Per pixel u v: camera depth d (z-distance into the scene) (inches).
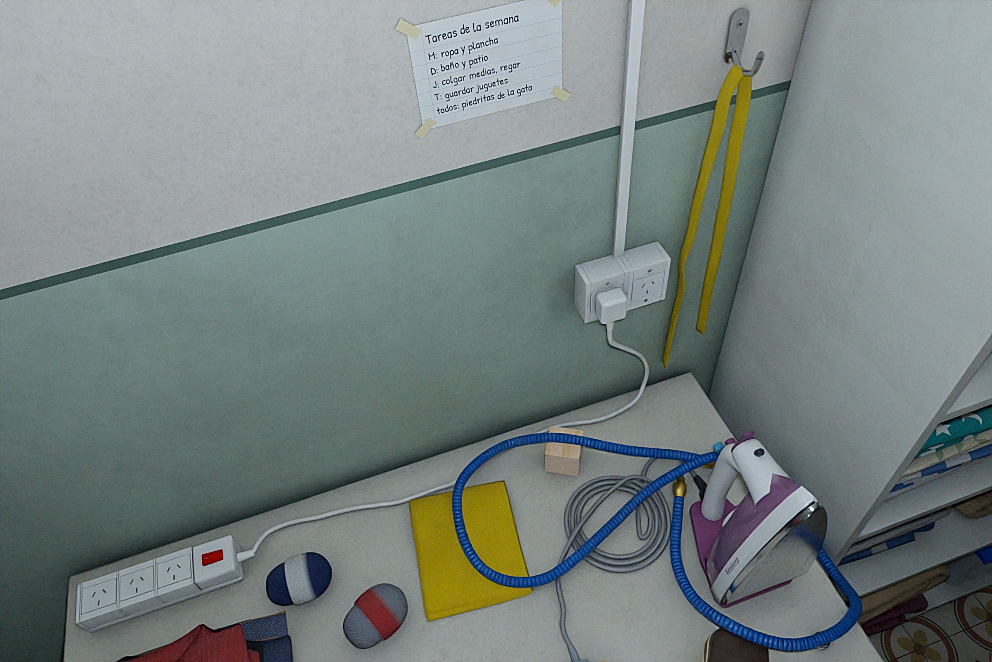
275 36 23.66
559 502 41.58
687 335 44.47
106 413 33.24
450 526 40.47
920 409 30.44
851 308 32.85
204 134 25.25
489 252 33.87
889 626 61.61
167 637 38.13
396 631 37.48
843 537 39.20
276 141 26.33
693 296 41.74
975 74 23.36
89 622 37.70
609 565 38.95
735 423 47.90
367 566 39.90
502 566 39.15
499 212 32.30
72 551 39.83
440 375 39.31
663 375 46.93
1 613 41.83
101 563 41.52
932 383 29.31
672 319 42.27
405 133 27.84
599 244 35.96
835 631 34.42
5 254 26.03
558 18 26.46
